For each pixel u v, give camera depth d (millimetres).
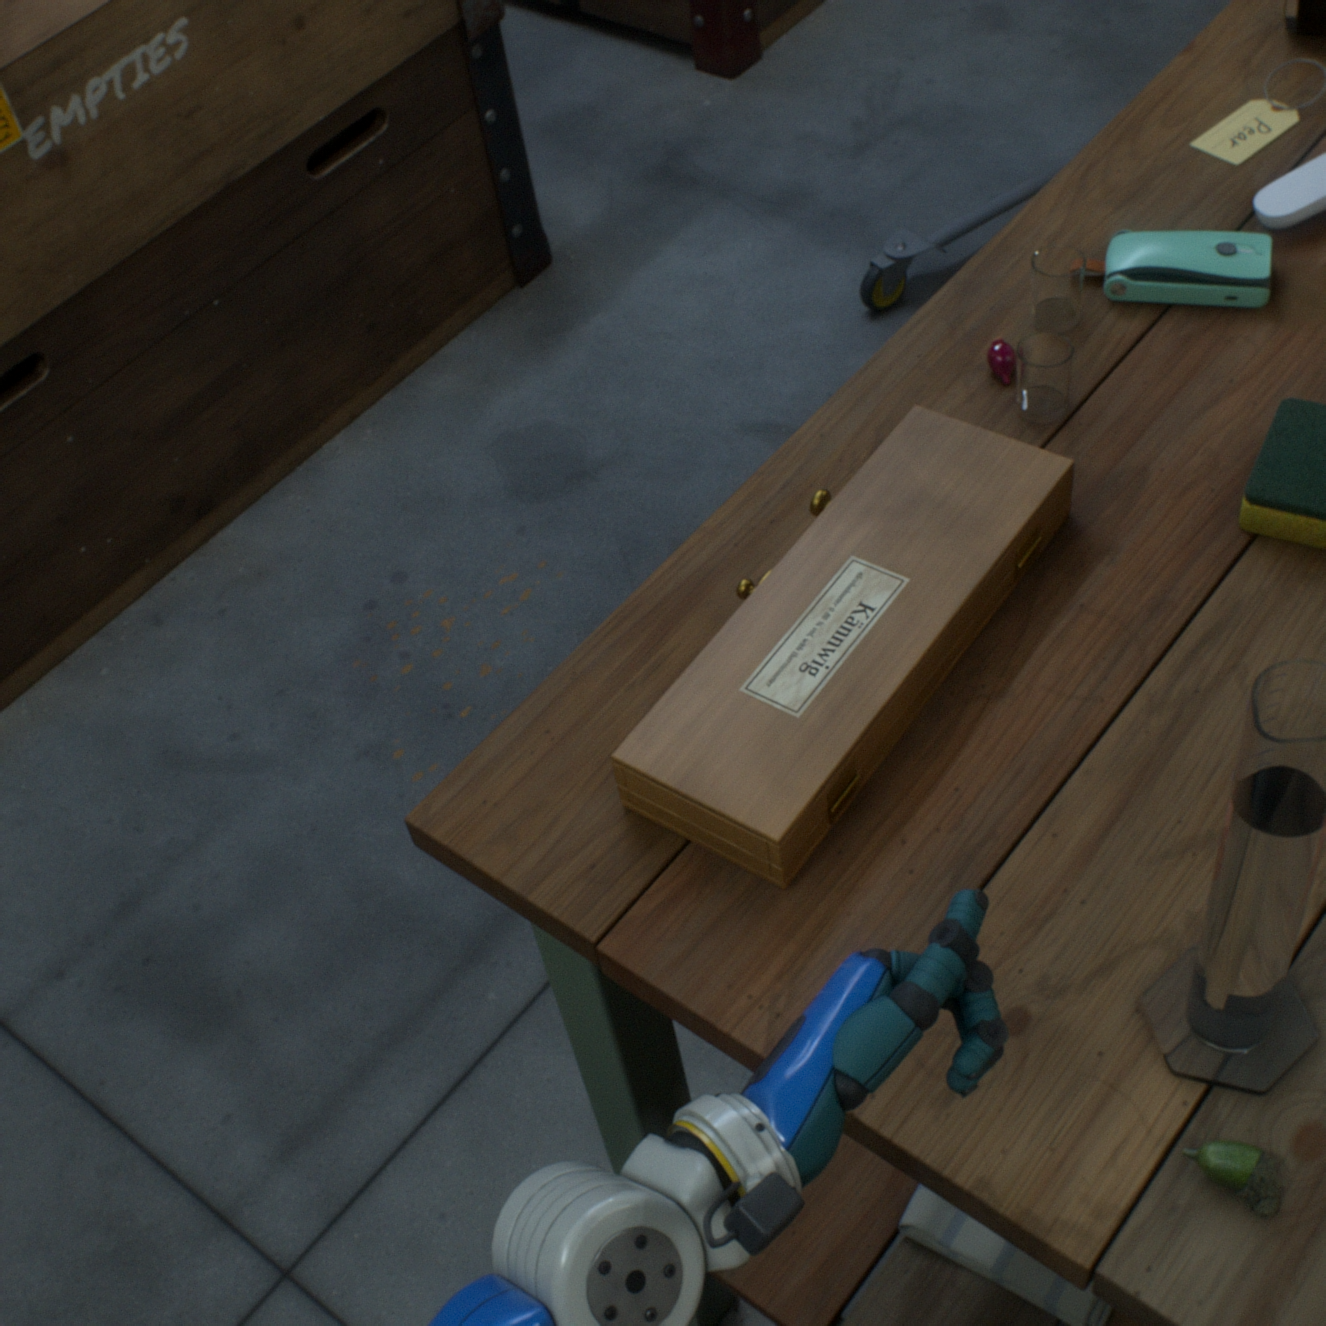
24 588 2165
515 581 2250
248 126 2129
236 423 2326
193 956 1936
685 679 988
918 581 1013
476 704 2122
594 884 962
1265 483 1047
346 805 2047
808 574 1028
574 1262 676
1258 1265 780
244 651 2234
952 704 1010
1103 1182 814
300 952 1921
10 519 2104
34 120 1899
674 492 2319
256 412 2346
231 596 2303
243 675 2206
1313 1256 779
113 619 2305
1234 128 1335
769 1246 1405
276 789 2077
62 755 2159
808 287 2565
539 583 2242
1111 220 1284
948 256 2568
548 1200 709
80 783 2125
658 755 955
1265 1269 779
